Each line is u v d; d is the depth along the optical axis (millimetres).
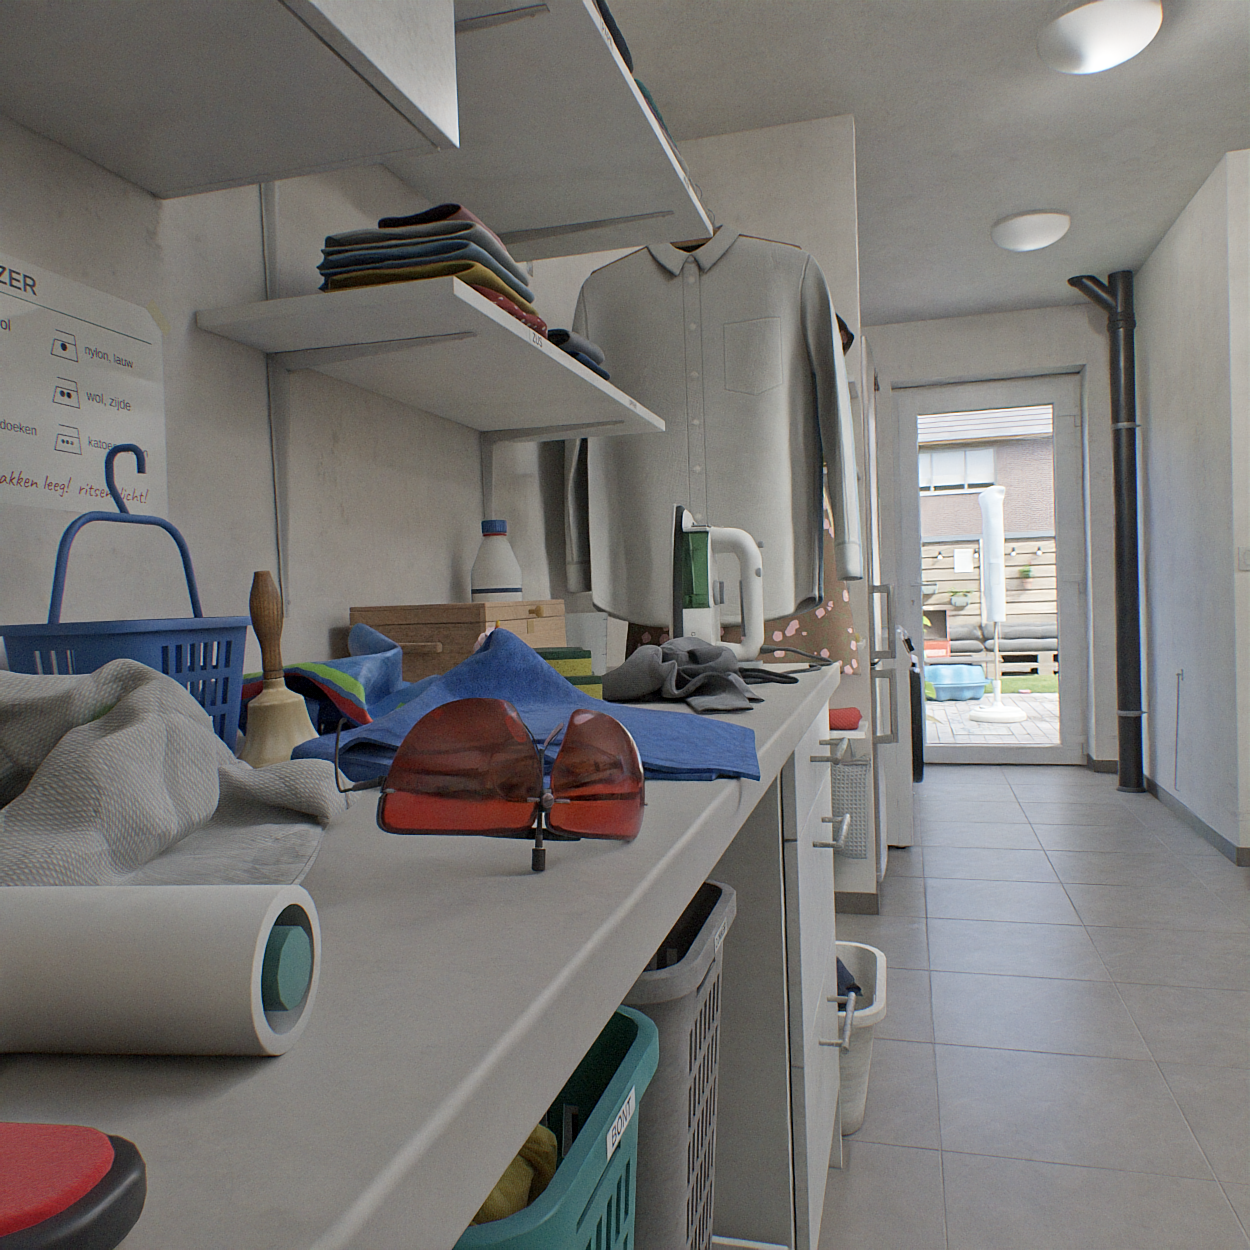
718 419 1973
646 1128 965
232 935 281
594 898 436
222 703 906
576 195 1604
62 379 898
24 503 856
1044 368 5493
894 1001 2534
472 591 1643
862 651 3199
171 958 279
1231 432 3562
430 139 914
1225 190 3553
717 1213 1290
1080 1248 1571
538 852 479
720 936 1080
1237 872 3530
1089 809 4584
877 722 3332
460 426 1709
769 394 1934
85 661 752
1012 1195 1713
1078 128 3309
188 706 523
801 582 1986
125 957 281
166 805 490
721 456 1973
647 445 2016
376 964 365
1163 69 2945
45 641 760
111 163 937
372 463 1422
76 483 910
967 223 4141
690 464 1992
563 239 1798
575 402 1550
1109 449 5396
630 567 2063
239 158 936
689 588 1772
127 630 748
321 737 794
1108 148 3470
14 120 857
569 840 501
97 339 939
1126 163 3601
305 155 935
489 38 1149
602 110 1328
